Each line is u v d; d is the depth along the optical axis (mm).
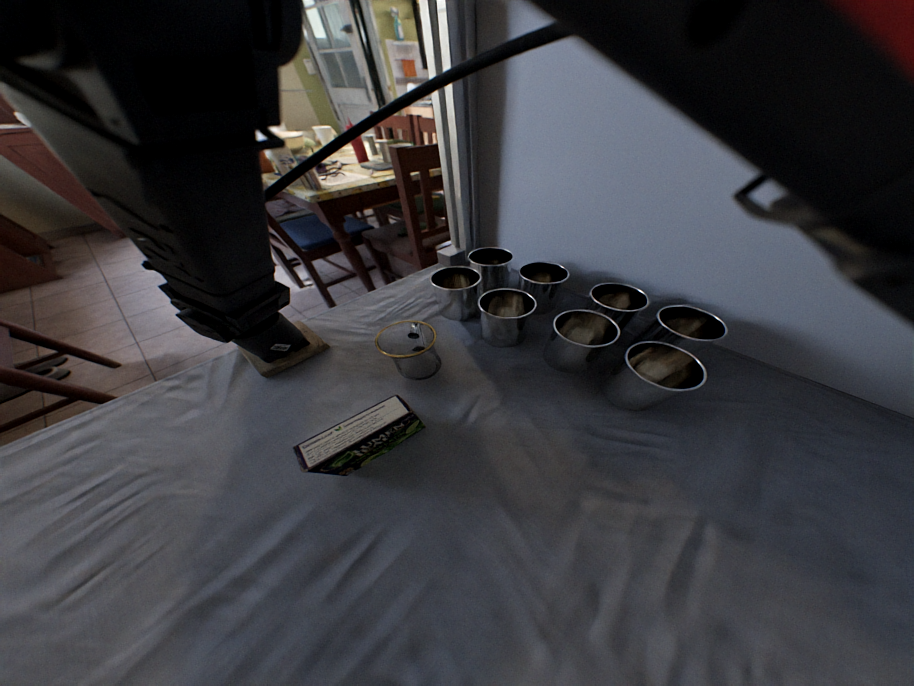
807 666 163
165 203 113
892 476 241
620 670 162
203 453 258
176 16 69
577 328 334
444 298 357
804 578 192
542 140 315
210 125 96
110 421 282
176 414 288
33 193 2036
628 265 360
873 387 285
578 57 245
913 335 238
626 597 185
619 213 320
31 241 1835
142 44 70
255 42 93
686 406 294
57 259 1960
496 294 341
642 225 313
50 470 247
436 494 231
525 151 337
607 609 181
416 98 175
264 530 213
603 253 370
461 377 323
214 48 81
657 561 199
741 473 243
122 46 66
